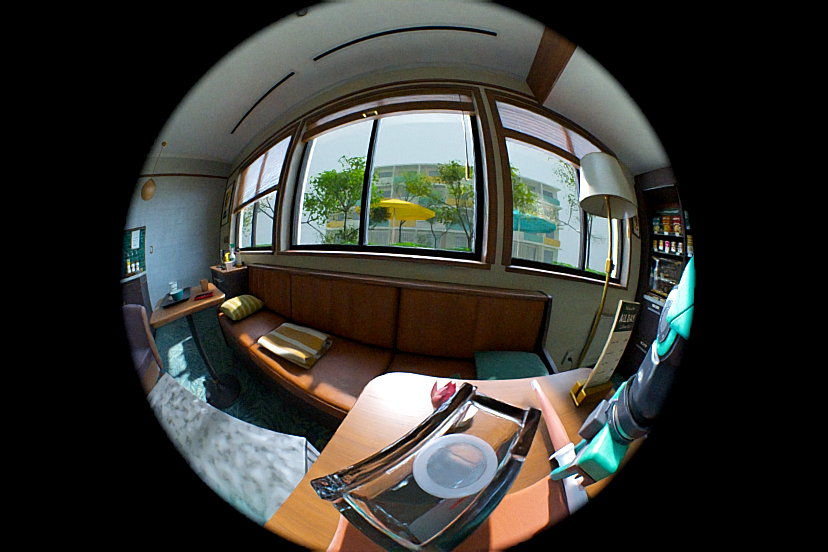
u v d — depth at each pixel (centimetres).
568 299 72.9
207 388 31.2
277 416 54.2
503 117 64.0
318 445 46.9
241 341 61.2
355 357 75.7
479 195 86.0
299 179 110.4
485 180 77.6
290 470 7.2
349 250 109.7
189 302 28.7
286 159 97.6
